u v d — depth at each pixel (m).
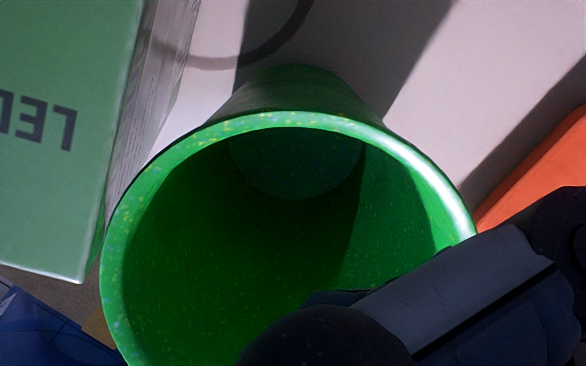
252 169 0.257
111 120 0.133
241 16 0.243
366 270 0.215
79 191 0.138
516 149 0.260
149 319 0.177
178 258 0.199
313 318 0.061
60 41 0.127
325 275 0.224
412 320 0.062
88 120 0.133
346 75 0.250
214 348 0.192
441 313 0.063
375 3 0.241
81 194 0.139
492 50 0.247
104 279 0.161
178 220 0.202
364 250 0.223
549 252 0.069
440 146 0.260
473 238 0.072
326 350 0.058
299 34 0.245
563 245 0.070
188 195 0.211
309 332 0.060
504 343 0.064
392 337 0.061
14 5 0.125
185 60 0.245
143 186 0.153
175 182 0.192
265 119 0.147
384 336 0.060
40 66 0.129
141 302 0.175
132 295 0.170
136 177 0.152
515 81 0.251
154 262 0.184
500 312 0.065
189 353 0.184
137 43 0.131
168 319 0.184
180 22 0.195
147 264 0.179
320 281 0.223
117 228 0.157
